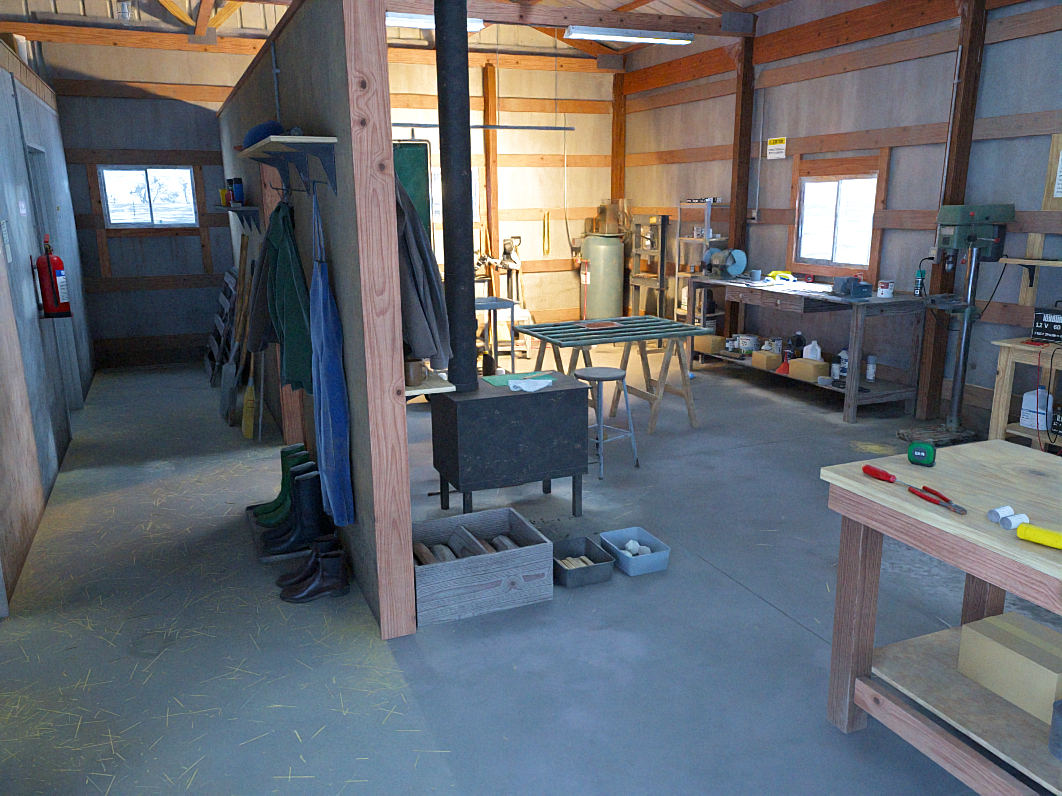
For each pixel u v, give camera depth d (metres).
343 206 3.176
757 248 8.195
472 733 2.734
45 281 5.303
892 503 2.358
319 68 3.311
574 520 4.490
